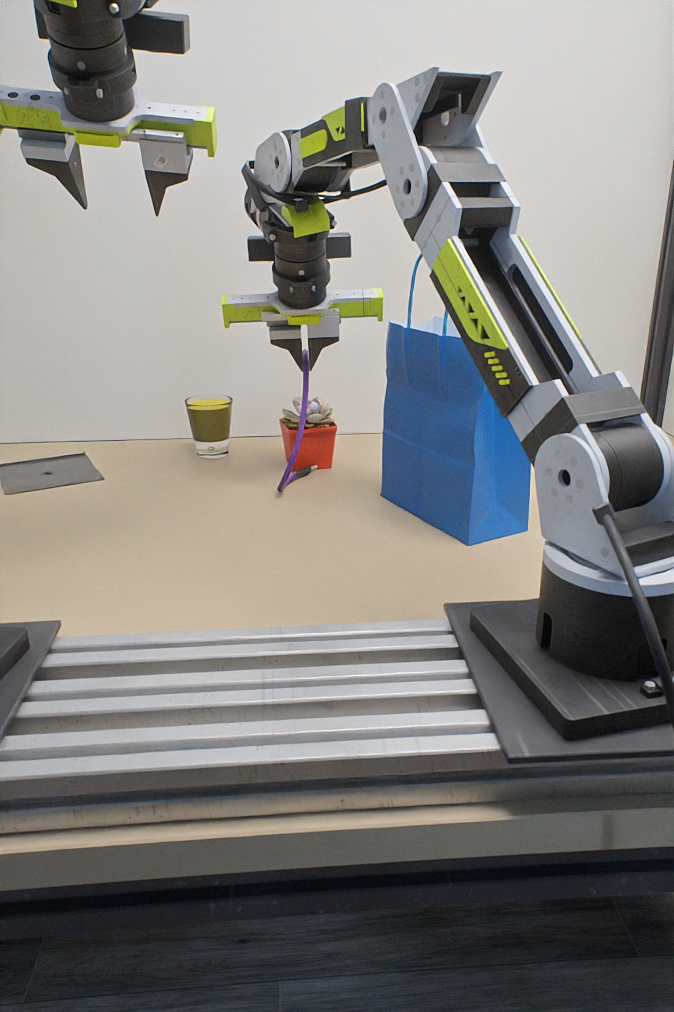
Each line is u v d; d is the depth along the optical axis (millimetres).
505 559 809
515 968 1224
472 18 1060
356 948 1257
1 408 1197
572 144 1125
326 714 520
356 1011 1162
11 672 538
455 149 593
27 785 452
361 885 500
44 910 487
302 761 461
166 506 958
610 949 1255
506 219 584
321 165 769
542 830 477
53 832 464
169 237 1128
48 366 1180
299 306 885
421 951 1251
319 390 1224
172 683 534
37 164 688
